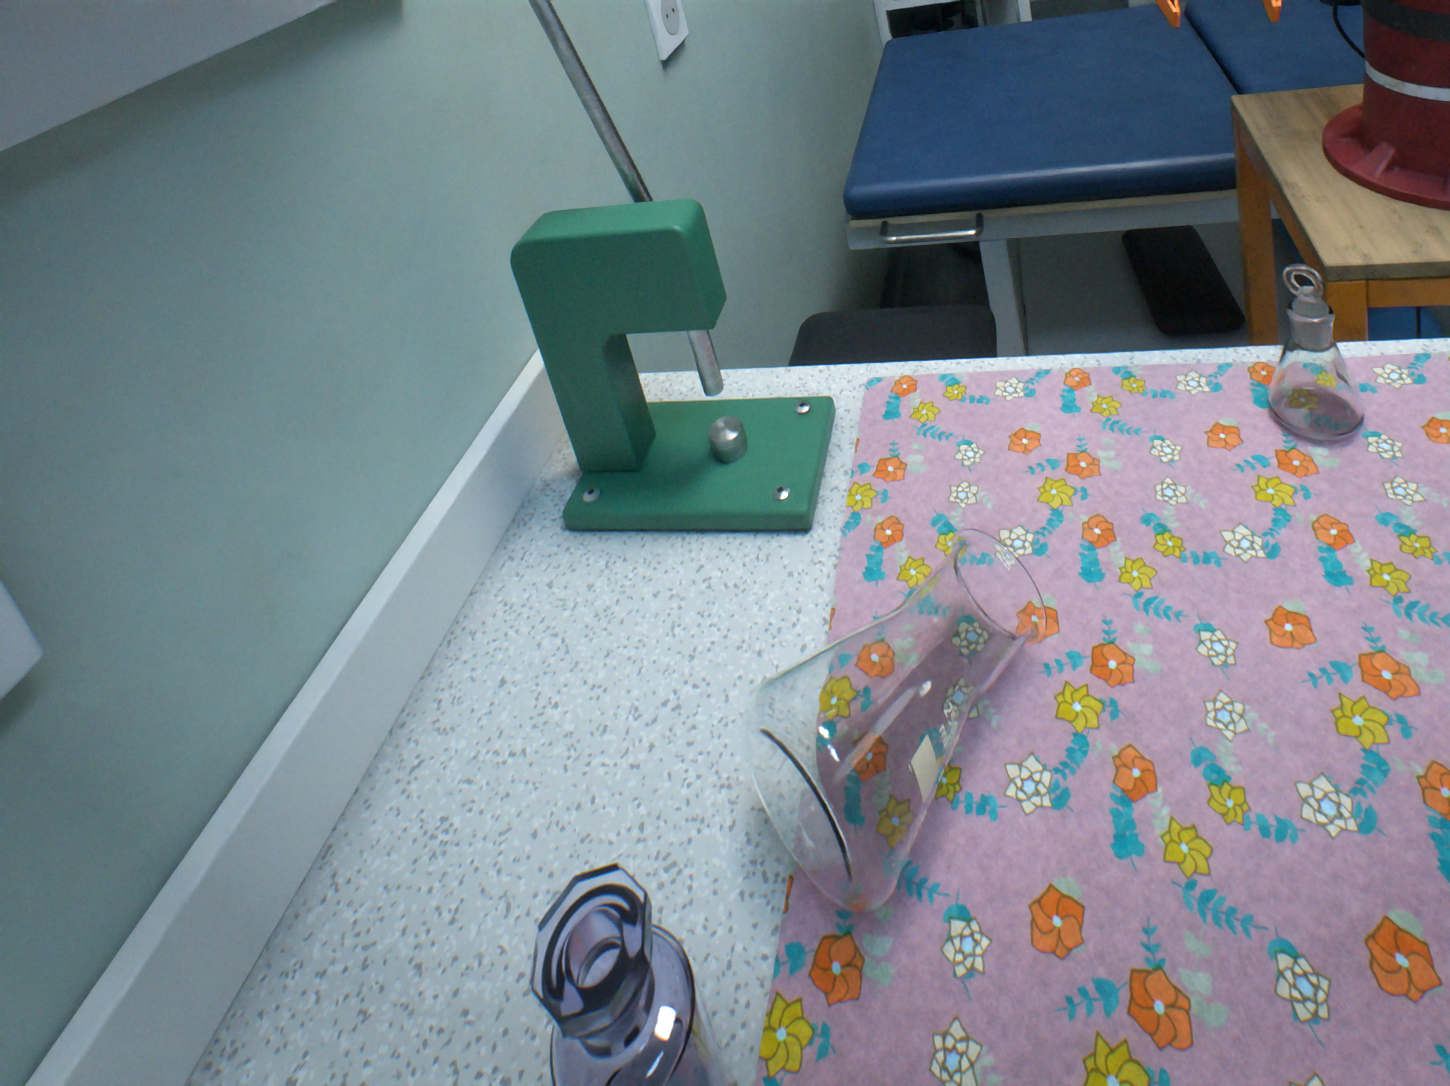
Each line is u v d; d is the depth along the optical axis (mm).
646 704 456
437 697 482
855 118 1975
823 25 1789
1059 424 572
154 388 390
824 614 483
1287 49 1438
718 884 376
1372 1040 295
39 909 324
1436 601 422
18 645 320
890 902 355
